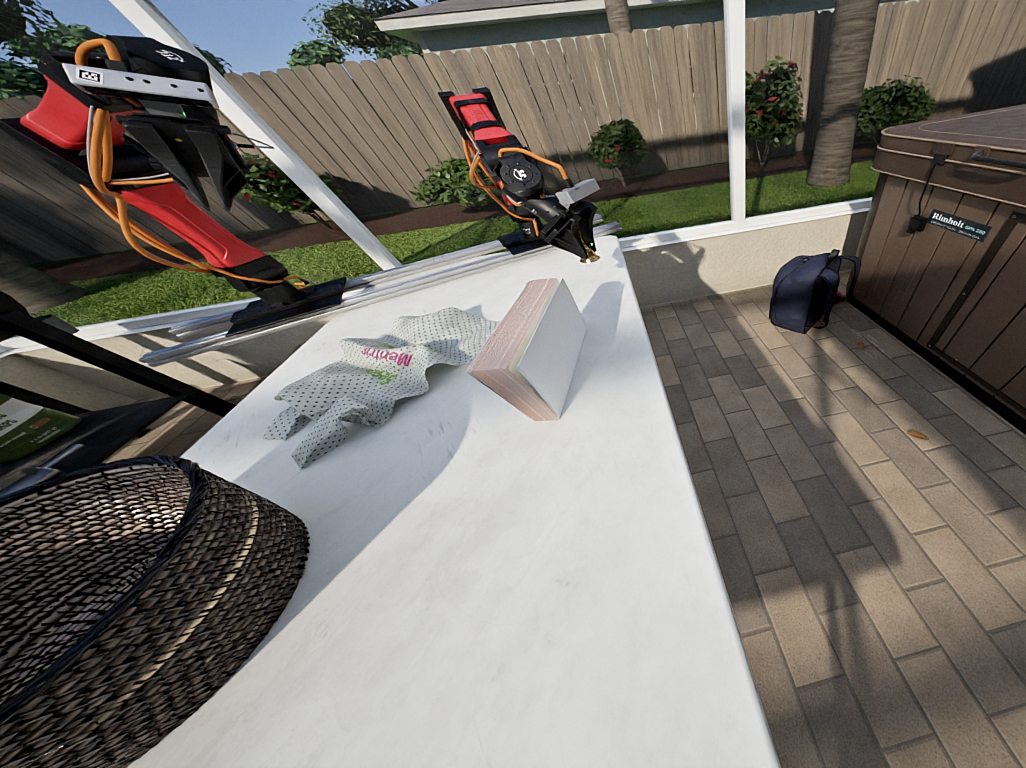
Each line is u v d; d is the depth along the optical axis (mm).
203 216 645
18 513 304
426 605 308
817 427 1124
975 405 1131
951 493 914
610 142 3532
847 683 653
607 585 307
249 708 264
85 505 327
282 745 247
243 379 1666
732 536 882
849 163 3249
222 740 252
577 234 635
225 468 461
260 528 317
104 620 211
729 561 837
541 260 950
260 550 306
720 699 243
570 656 270
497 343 417
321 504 402
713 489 989
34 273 2726
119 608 217
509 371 380
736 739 228
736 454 1073
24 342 1357
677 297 1847
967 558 794
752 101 3738
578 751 231
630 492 375
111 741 225
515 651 276
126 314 2490
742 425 1160
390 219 4044
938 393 1186
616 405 482
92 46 376
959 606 727
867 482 960
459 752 236
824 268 1297
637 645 271
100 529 340
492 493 391
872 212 1339
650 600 294
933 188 1063
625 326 641
